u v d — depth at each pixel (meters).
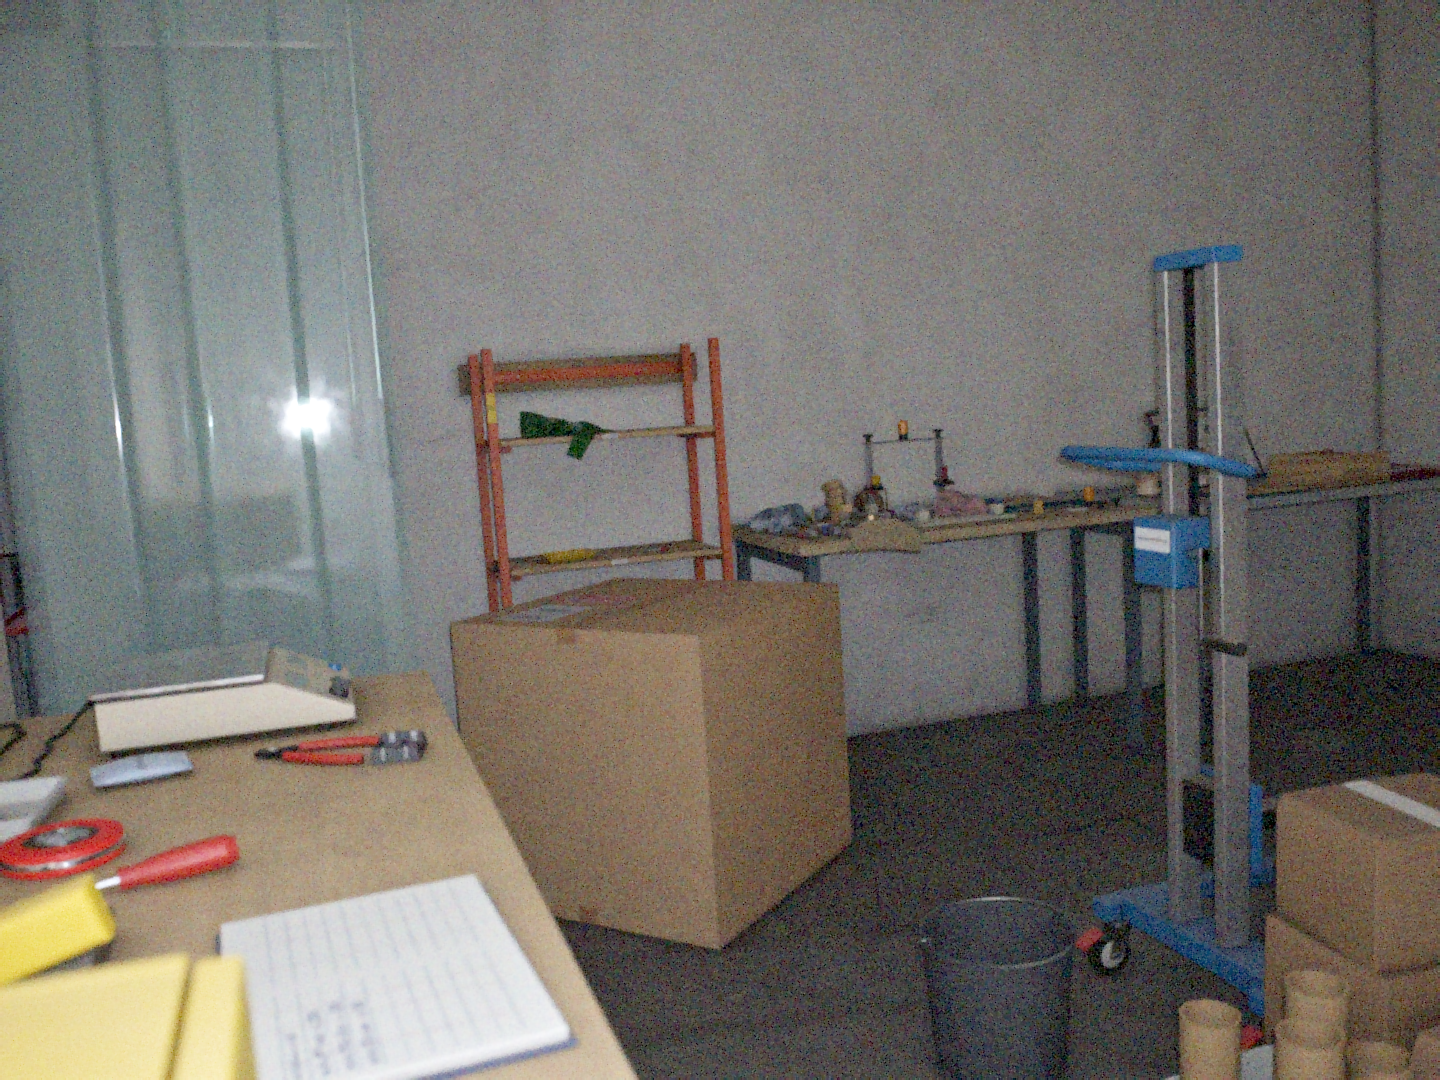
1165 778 3.946
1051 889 3.152
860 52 4.436
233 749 1.583
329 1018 0.824
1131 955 2.760
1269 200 5.076
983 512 4.202
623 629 2.986
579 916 3.140
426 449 4.071
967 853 3.435
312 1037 0.799
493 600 4.114
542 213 4.124
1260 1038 2.208
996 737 4.532
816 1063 2.404
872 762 4.331
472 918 0.977
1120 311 4.887
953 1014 2.264
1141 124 4.844
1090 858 3.336
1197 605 2.449
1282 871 2.037
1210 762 4.073
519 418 4.160
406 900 1.021
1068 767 4.128
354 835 1.227
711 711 2.891
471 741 3.251
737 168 4.327
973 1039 2.244
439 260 4.030
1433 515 5.149
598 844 3.076
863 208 4.494
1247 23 4.966
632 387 4.276
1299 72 5.071
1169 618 2.445
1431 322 5.063
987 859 3.381
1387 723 4.359
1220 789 2.347
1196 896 2.515
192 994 0.469
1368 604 5.340
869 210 4.502
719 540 4.429
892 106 4.495
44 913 0.695
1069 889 3.144
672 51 4.216
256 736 1.643
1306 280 5.174
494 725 3.201
